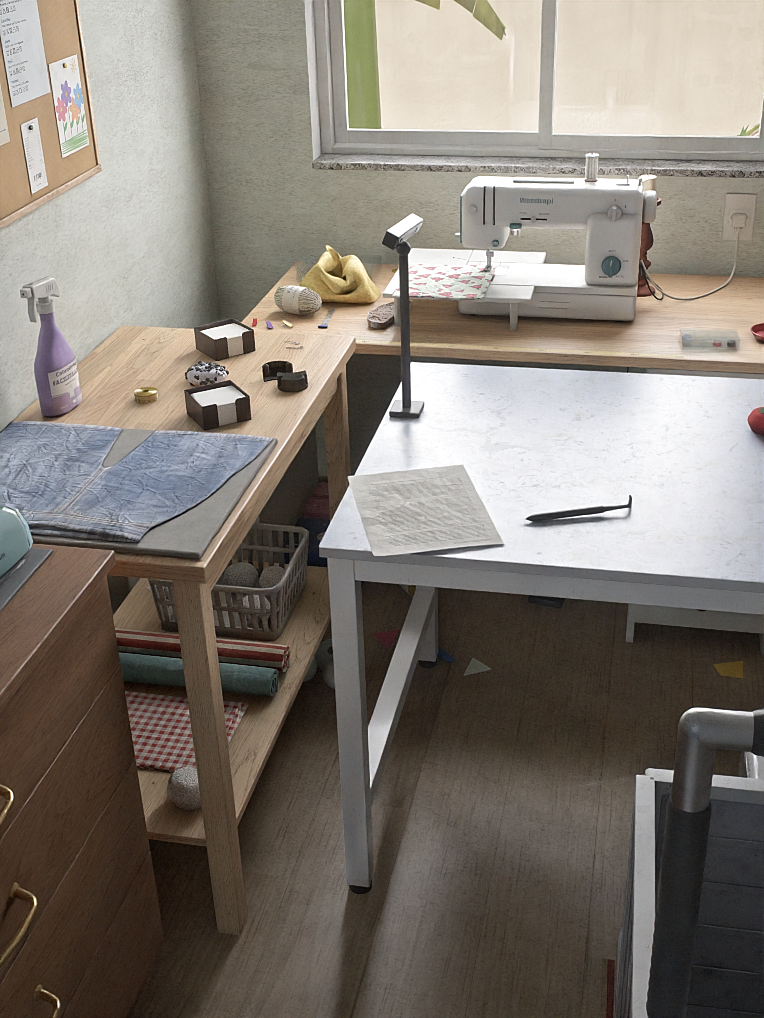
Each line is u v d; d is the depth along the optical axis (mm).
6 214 2301
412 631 2722
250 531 2903
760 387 2491
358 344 2790
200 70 3215
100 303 2753
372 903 2321
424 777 2630
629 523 2014
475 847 2443
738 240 3103
